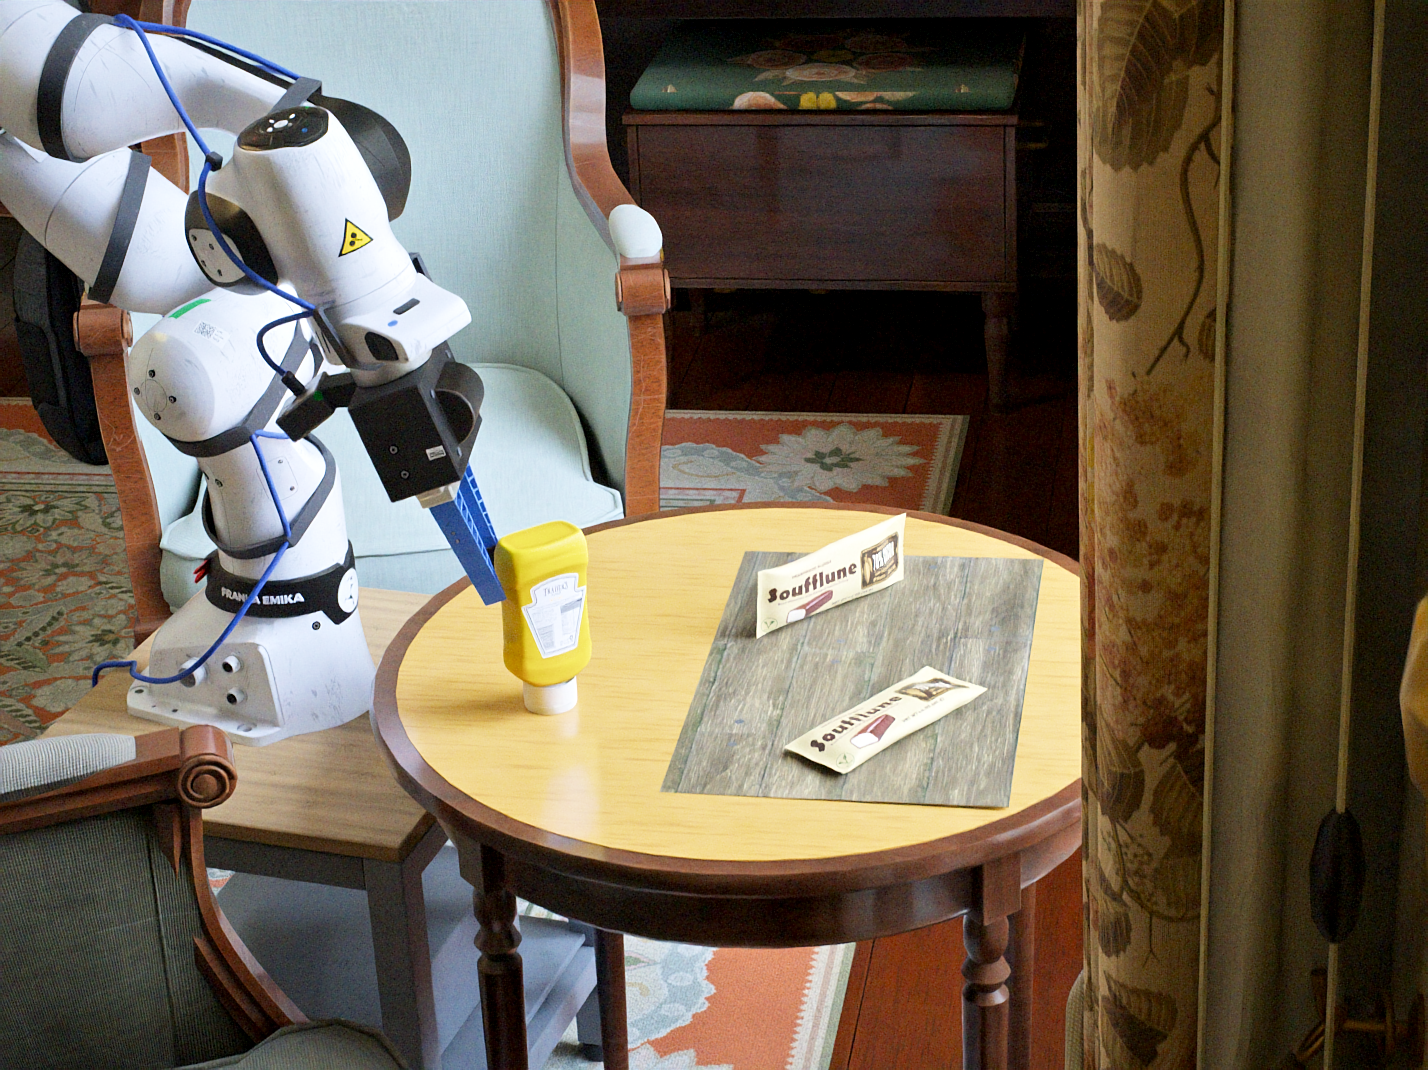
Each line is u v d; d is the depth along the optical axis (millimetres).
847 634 2368
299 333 2377
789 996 2947
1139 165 1238
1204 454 1308
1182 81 1223
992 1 4033
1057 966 2982
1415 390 1491
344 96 3375
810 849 2071
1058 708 2245
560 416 3293
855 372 4480
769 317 4714
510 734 2239
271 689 2473
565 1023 2725
